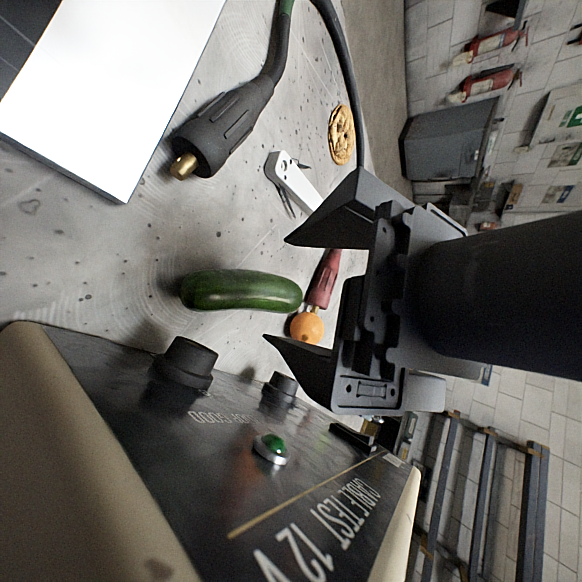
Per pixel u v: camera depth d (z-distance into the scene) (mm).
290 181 291
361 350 103
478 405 2918
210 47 205
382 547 92
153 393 124
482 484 2377
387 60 2385
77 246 163
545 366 80
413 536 2695
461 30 2389
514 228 89
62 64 135
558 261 71
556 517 2381
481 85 2536
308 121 322
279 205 311
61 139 139
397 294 105
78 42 139
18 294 148
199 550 56
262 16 238
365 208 132
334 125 356
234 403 174
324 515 91
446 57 2574
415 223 110
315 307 400
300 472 116
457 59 2434
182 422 108
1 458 83
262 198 285
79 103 142
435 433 2973
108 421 85
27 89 128
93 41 143
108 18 146
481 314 85
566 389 2693
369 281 101
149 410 105
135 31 156
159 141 177
